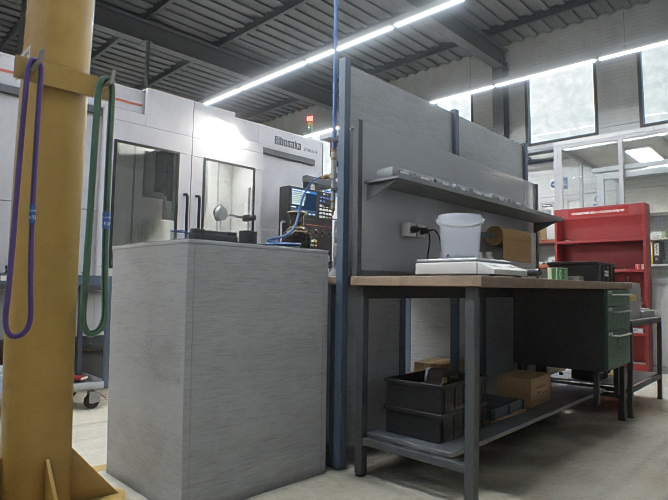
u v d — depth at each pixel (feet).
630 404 11.081
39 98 5.574
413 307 12.469
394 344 9.020
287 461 7.206
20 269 5.725
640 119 25.332
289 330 7.330
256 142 17.501
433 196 9.061
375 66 34.314
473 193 9.079
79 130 6.156
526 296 10.926
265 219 17.654
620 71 26.108
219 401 6.468
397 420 7.592
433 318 12.067
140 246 7.093
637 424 10.531
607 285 9.846
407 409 7.455
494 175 12.108
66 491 5.894
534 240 12.501
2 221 12.012
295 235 9.576
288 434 7.239
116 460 7.250
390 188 8.397
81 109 6.187
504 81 25.435
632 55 25.740
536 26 28.466
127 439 7.046
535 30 28.921
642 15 25.486
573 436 9.694
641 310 12.753
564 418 11.078
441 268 7.254
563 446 9.069
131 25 27.129
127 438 7.048
